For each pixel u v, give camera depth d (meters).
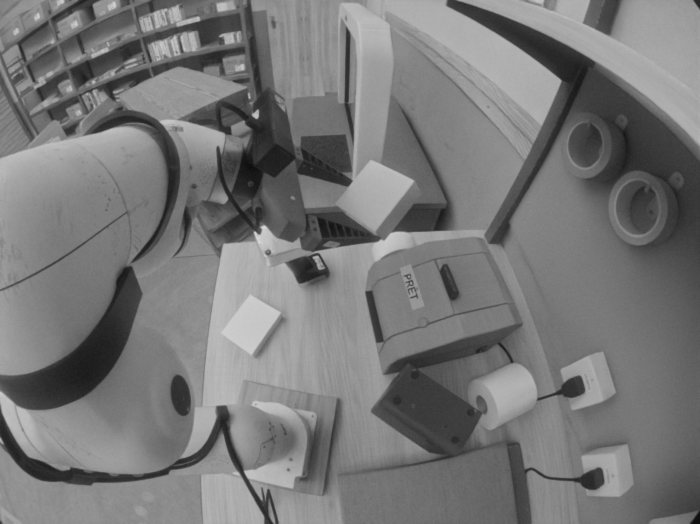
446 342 0.430
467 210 0.965
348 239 0.337
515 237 0.697
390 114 1.388
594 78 0.317
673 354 0.220
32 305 0.051
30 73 1.829
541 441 0.455
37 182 0.054
